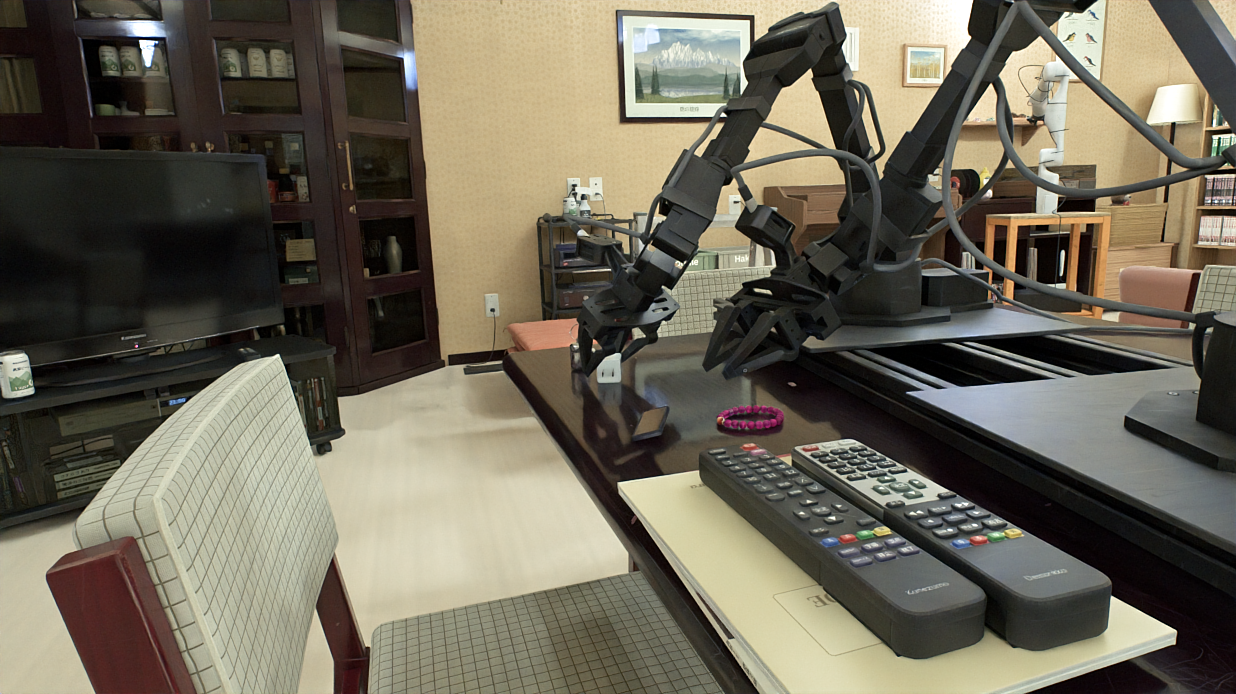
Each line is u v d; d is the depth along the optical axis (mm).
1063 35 4310
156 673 356
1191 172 482
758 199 3918
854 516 394
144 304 2068
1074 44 4345
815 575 367
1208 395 477
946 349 826
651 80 3618
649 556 456
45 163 1850
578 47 3499
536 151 3525
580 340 846
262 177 2325
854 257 740
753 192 3903
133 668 353
